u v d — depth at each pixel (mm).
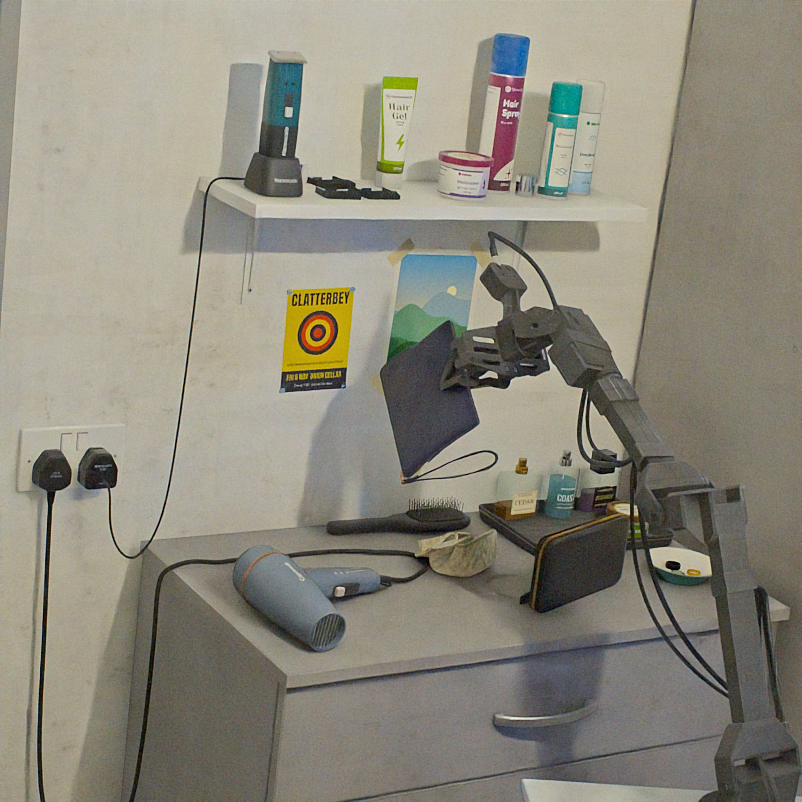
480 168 2569
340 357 2709
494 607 2534
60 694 2637
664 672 2593
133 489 2601
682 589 2684
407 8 2599
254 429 2672
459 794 2465
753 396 2750
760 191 2720
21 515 2525
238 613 2409
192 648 2487
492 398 2873
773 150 2694
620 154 2861
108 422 2551
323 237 2638
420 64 2636
